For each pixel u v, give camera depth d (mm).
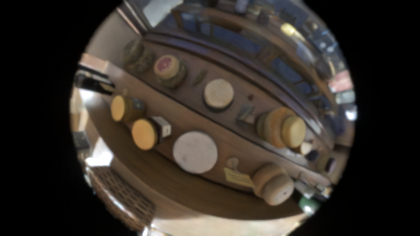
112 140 164
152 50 423
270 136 282
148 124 174
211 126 271
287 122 239
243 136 412
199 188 213
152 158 227
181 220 123
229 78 419
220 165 267
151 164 202
